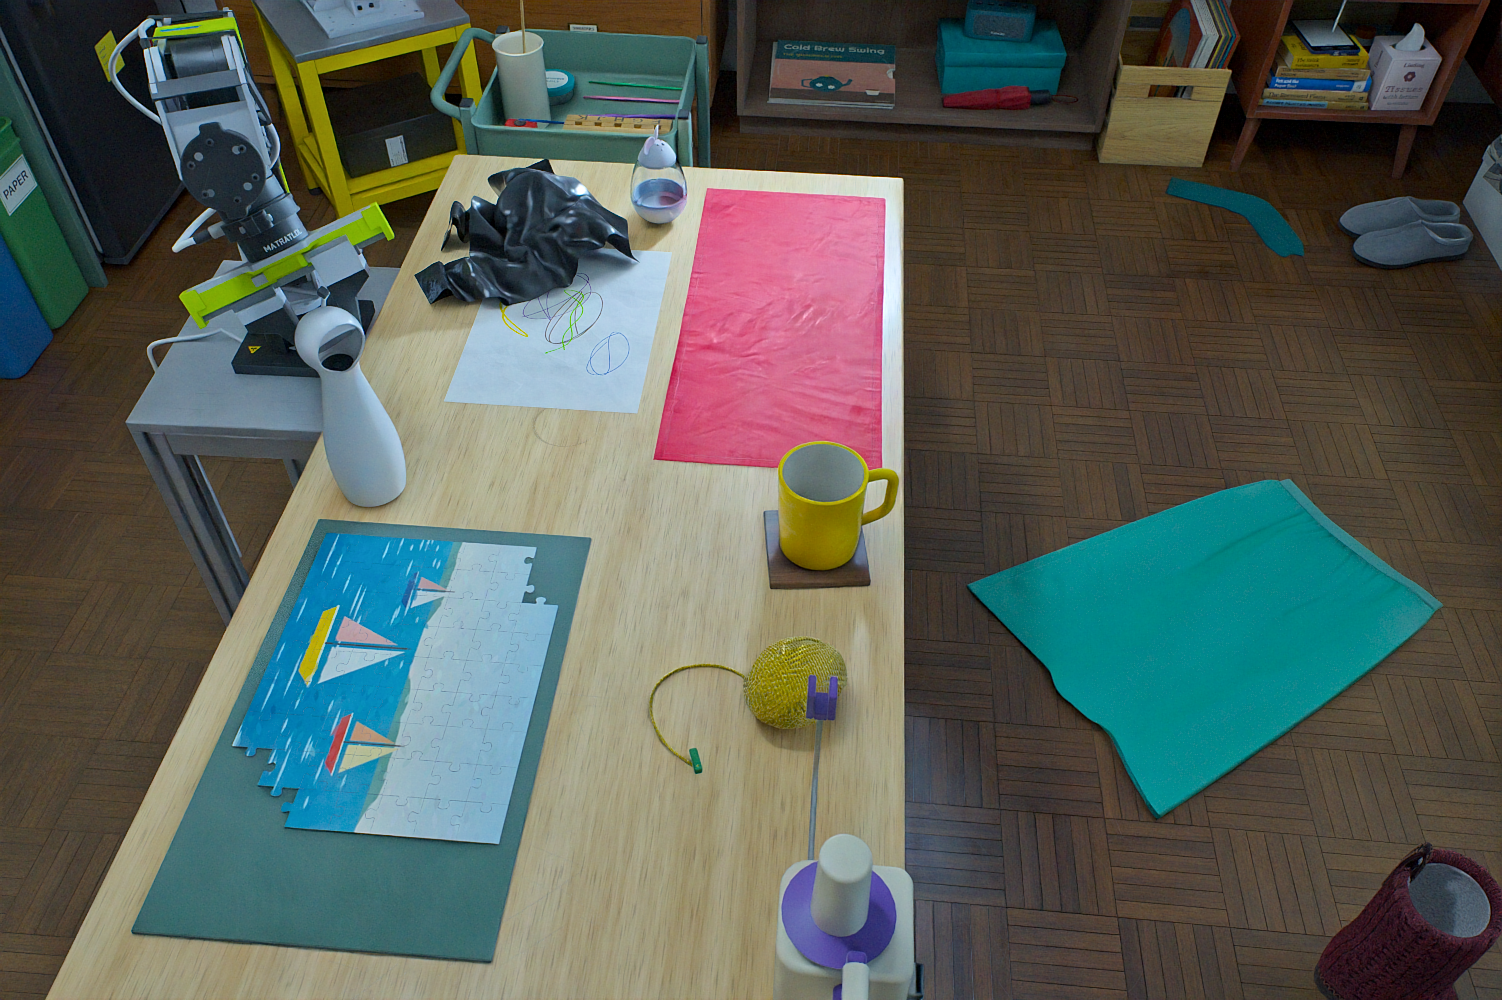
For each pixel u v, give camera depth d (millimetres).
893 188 1615
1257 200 2937
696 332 1402
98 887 1719
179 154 993
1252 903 1714
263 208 1045
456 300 1441
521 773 997
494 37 1852
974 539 2182
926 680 1969
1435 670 1992
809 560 1131
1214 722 1899
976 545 2172
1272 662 1984
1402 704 1946
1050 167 3043
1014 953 1661
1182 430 2383
